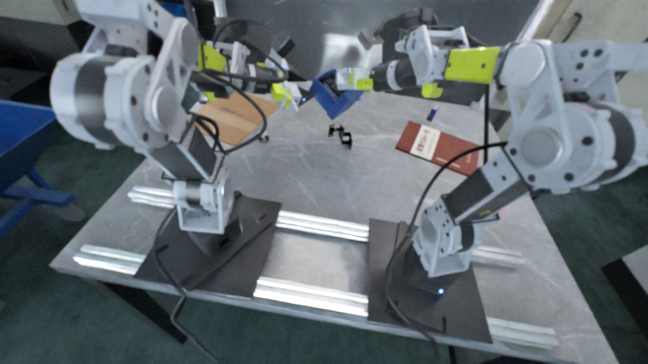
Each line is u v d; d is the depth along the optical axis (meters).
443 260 0.479
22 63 1.818
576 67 0.229
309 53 1.068
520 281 0.597
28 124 0.963
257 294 0.512
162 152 0.337
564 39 0.952
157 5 0.244
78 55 0.231
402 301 0.496
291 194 0.706
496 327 0.500
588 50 0.220
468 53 0.338
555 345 0.485
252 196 0.688
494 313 0.543
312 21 0.983
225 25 0.460
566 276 0.617
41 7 1.512
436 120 1.031
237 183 0.713
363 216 0.679
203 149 0.364
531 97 0.262
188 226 0.475
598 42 0.213
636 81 1.061
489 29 0.923
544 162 0.252
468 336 0.474
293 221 0.612
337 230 0.608
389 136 0.928
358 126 0.952
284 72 0.437
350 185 0.749
